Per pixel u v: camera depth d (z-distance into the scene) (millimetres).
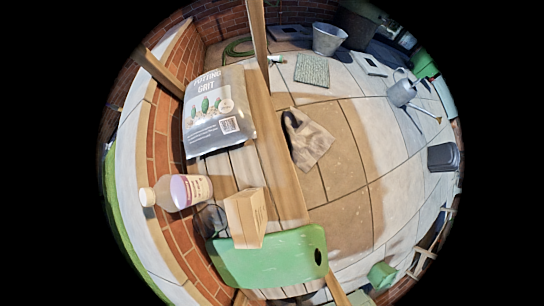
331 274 325
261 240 191
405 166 633
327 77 670
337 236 585
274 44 739
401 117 680
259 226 202
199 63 637
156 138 272
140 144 184
